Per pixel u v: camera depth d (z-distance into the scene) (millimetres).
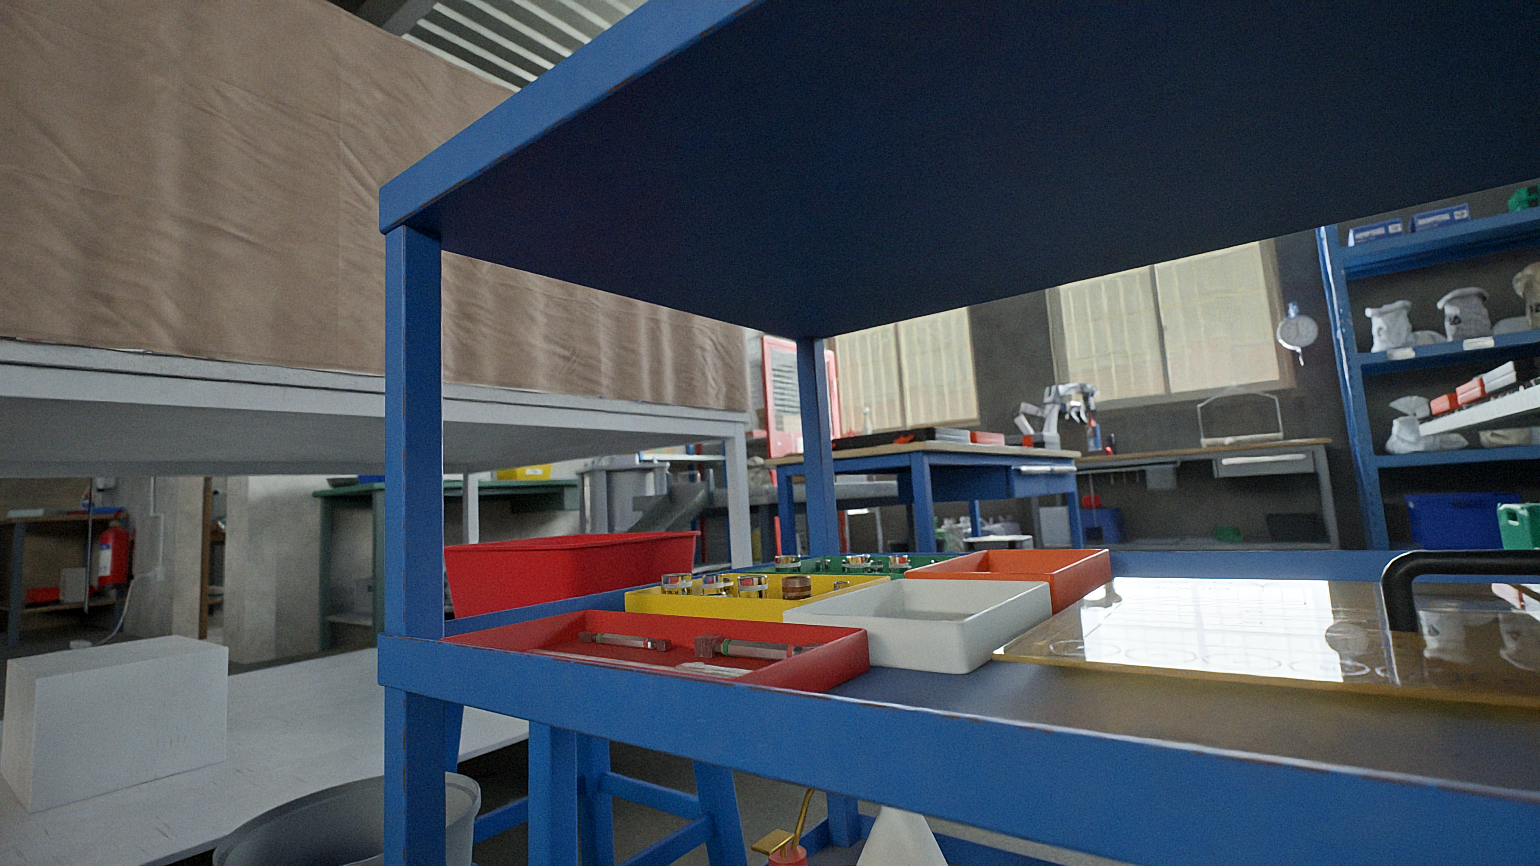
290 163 976
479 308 1175
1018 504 5259
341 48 1045
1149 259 701
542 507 4091
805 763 267
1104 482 4905
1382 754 252
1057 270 718
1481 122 457
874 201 521
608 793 1080
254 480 3359
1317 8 333
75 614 5363
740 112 391
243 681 1773
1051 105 404
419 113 1130
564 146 415
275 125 967
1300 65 379
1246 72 382
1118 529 4412
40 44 782
